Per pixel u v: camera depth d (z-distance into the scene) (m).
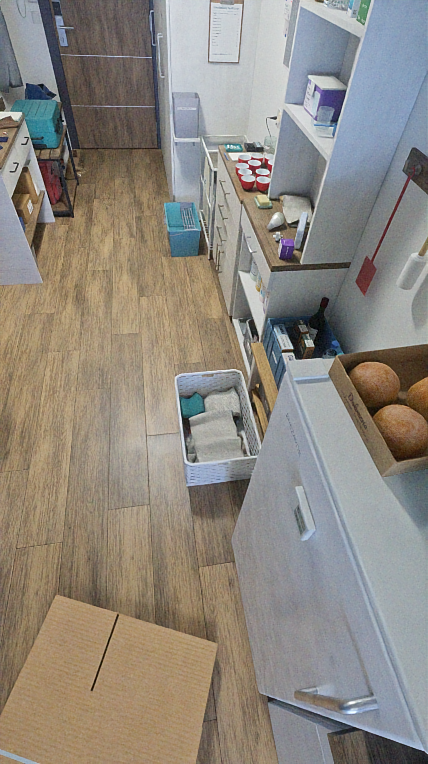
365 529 0.513
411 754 0.626
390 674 0.438
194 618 1.492
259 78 2.540
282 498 0.808
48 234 3.169
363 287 1.509
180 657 1.329
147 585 1.557
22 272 2.664
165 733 1.204
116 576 1.571
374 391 0.609
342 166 1.254
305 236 1.690
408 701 0.406
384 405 0.621
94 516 1.722
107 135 4.252
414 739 0.403
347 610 0.537
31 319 2.512
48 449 1.920
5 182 2.209
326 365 0.701
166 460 1.917
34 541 1.640
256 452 1.810
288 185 1.855
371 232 1.421
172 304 2.686
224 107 2.787
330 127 1.412
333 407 0.640
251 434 1.873
